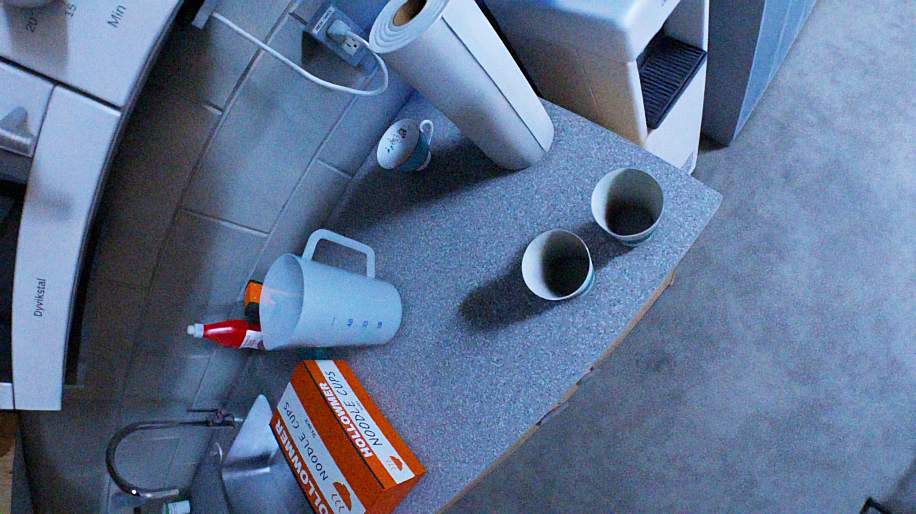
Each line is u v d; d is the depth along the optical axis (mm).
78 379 250
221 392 836
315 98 576
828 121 908
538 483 1206
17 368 169
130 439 683
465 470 449
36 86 114
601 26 430
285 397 545
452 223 561
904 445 584
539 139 467
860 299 771
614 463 1087
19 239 142
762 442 849
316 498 456
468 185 561
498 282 493
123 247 470
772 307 935
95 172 166
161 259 539
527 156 485
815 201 908
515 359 453
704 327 1046
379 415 539
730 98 884
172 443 801
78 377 249
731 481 865
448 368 503
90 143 155
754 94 913
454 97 356
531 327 452
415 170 636
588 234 440
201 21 186
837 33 901
